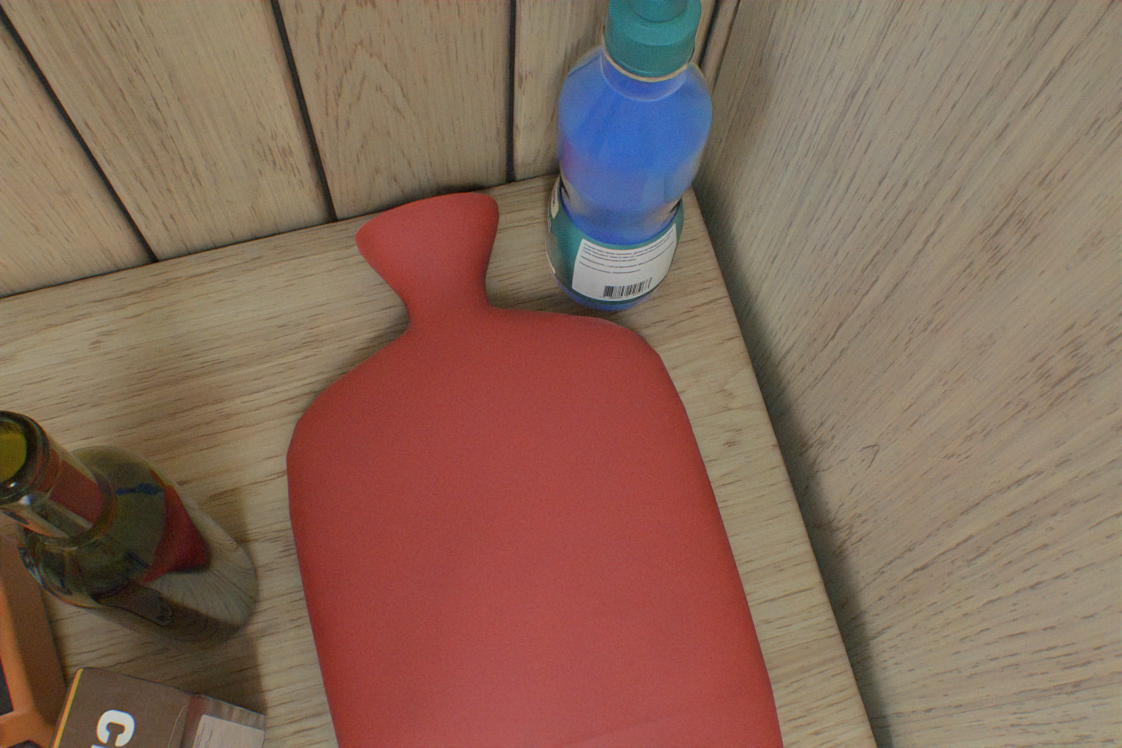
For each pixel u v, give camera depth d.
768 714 0.533
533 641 0.526
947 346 0.436
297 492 0.566
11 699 0.507
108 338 0.624
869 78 0.445
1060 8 0.318
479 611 0.531
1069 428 0.366
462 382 0.566
